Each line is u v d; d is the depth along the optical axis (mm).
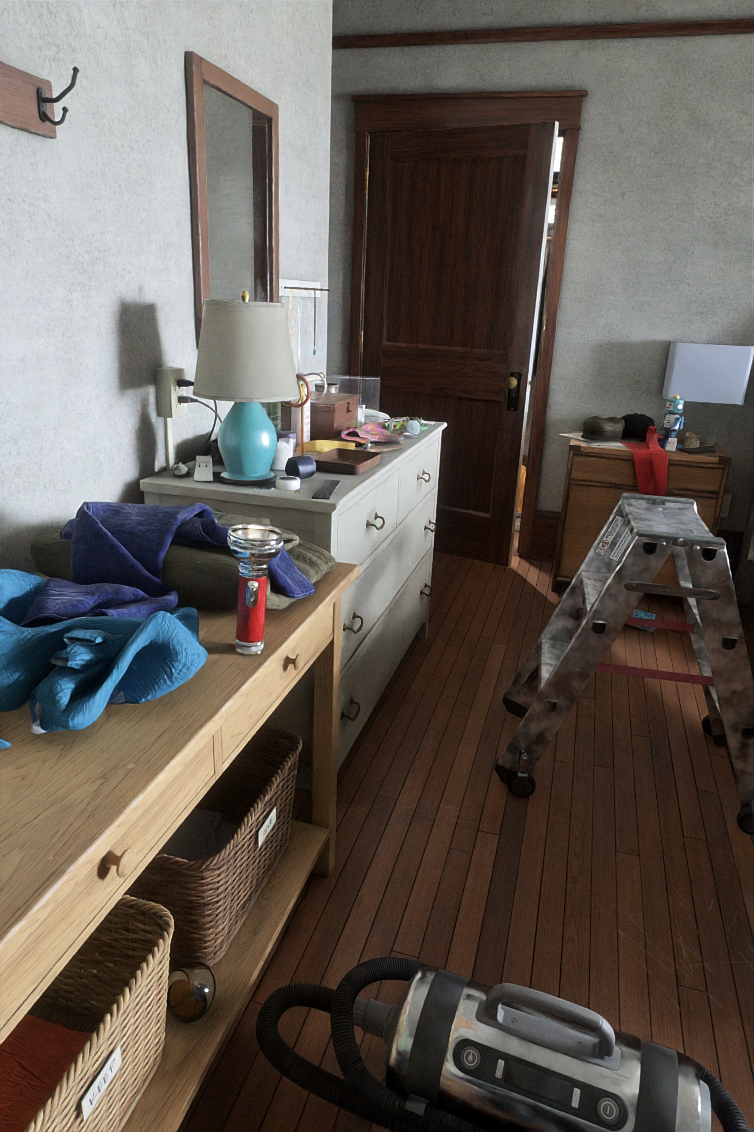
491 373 3599
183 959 1334
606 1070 1066
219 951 1351
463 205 3458
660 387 3585
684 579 2209
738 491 3640
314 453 2029
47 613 1021
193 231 1848
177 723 949
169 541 1244
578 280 3532
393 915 1653
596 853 1869
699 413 3575
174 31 1675
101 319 1561
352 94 3537
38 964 731
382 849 1849
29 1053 1142
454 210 3485
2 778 829
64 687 877
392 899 1697
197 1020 1242
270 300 2310
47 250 1386
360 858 1816
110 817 776
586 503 3402
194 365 1948
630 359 3581
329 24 2503
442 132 3401
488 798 2058
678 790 2129
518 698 2447
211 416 2072
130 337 1666
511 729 2396
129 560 1214
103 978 1200
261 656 1134
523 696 2441
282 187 2318
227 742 1098
